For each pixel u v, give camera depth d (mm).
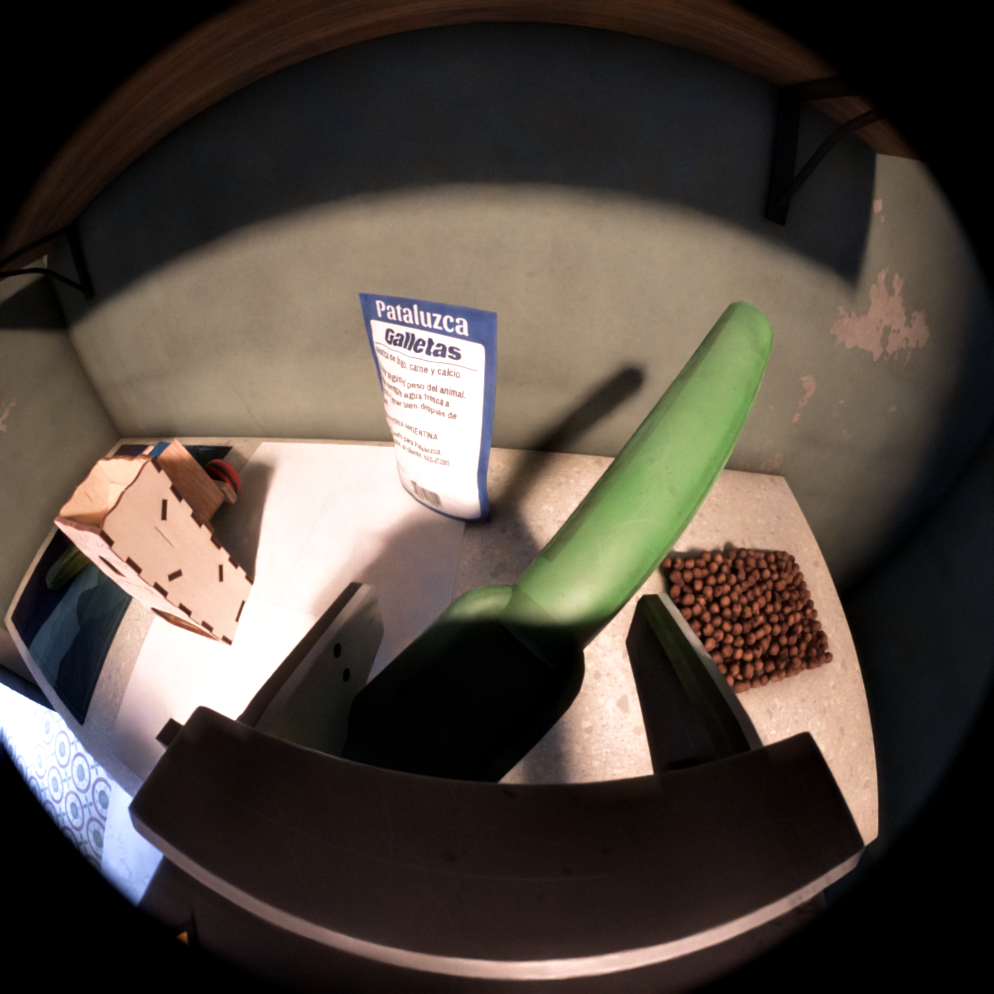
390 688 77
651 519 88
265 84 115
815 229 158
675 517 89
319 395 370
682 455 93
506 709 78
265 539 301
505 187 205
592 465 372
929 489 309
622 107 139
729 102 106
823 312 210
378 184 205
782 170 129
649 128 147
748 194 162
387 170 196
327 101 142
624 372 312
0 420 160
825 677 182
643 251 226
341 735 67
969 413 176
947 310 119
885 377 225
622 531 87
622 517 88
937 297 120
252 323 302
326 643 68
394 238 241
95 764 410
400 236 240
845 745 131
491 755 72
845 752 127
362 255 253
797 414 301
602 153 172
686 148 151
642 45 90
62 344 268
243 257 245
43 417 258
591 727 194
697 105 119
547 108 151
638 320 272
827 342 230
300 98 135
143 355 325
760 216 172
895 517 380
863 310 188
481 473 286
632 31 78
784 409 301
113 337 297
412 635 244
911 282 133
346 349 325
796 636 207
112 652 188
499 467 370
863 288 172
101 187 120
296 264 257
